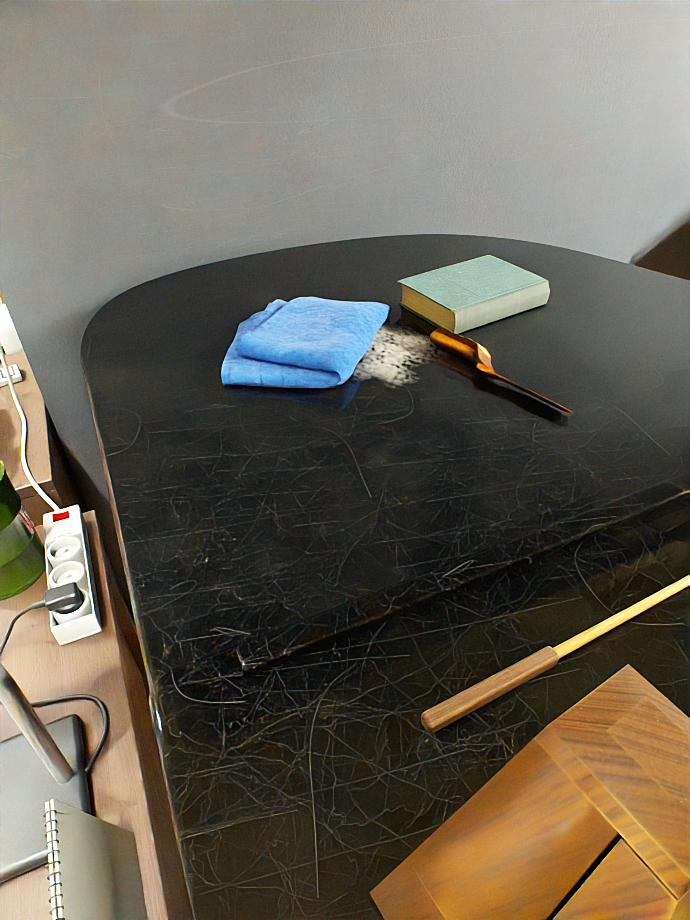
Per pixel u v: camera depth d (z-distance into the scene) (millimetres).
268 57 983
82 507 1353
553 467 624
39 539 895
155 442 676
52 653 781
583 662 422
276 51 982
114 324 913
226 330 887
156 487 615
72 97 905
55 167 948
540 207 1386
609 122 1329
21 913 558
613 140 1362
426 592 459
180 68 941
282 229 1162
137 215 1040
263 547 547
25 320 1062
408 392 743
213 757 377
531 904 196
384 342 845
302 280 1026
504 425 684
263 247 1167
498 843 204
